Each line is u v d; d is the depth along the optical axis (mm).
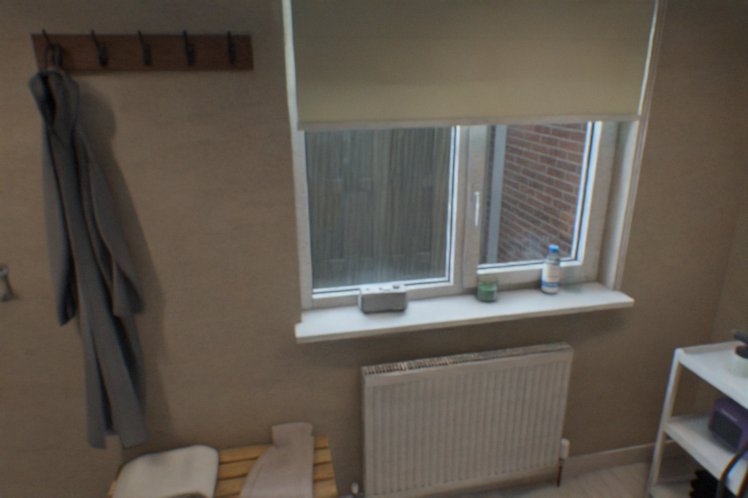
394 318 1884
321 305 1966
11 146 1481
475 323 1896
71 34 1408
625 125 1952
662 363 2294
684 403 2406
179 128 1559
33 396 1736
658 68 1826
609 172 2041
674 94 1873
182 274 1707
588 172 2037
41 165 1513
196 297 1743
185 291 1728
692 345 2297
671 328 2238
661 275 2131
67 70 1434
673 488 2102
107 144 1532
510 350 2040
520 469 2186
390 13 1564
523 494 2280
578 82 1762
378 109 1649
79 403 1778
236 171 1636
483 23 1632
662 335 2240
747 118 1972
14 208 1535
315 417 2000
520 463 2174
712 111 1929
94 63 1442
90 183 1469
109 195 1502
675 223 2061
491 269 2078
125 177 1572
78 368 1737
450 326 1878
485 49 1659
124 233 1625
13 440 1771
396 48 1600
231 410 1912
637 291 2132
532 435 2137
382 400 1925
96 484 1894
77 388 1759
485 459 2125
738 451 1721
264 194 1678
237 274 1747
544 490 2300
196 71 1519
